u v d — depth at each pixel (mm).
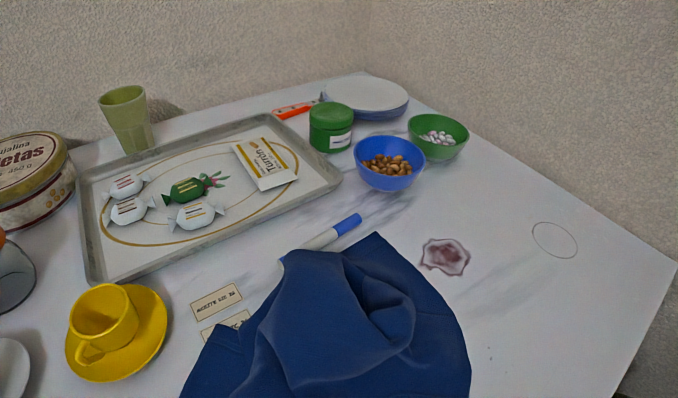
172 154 580
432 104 781
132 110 513
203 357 308
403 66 817
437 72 733
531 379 298
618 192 479
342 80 771
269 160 544
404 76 827
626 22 396
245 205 485
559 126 535
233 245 430
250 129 651
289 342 280
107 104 535
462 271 406
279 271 402
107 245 414
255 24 695
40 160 440
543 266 411
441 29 679
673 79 373
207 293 373
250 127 656
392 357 311
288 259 336
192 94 706
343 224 443
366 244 436
